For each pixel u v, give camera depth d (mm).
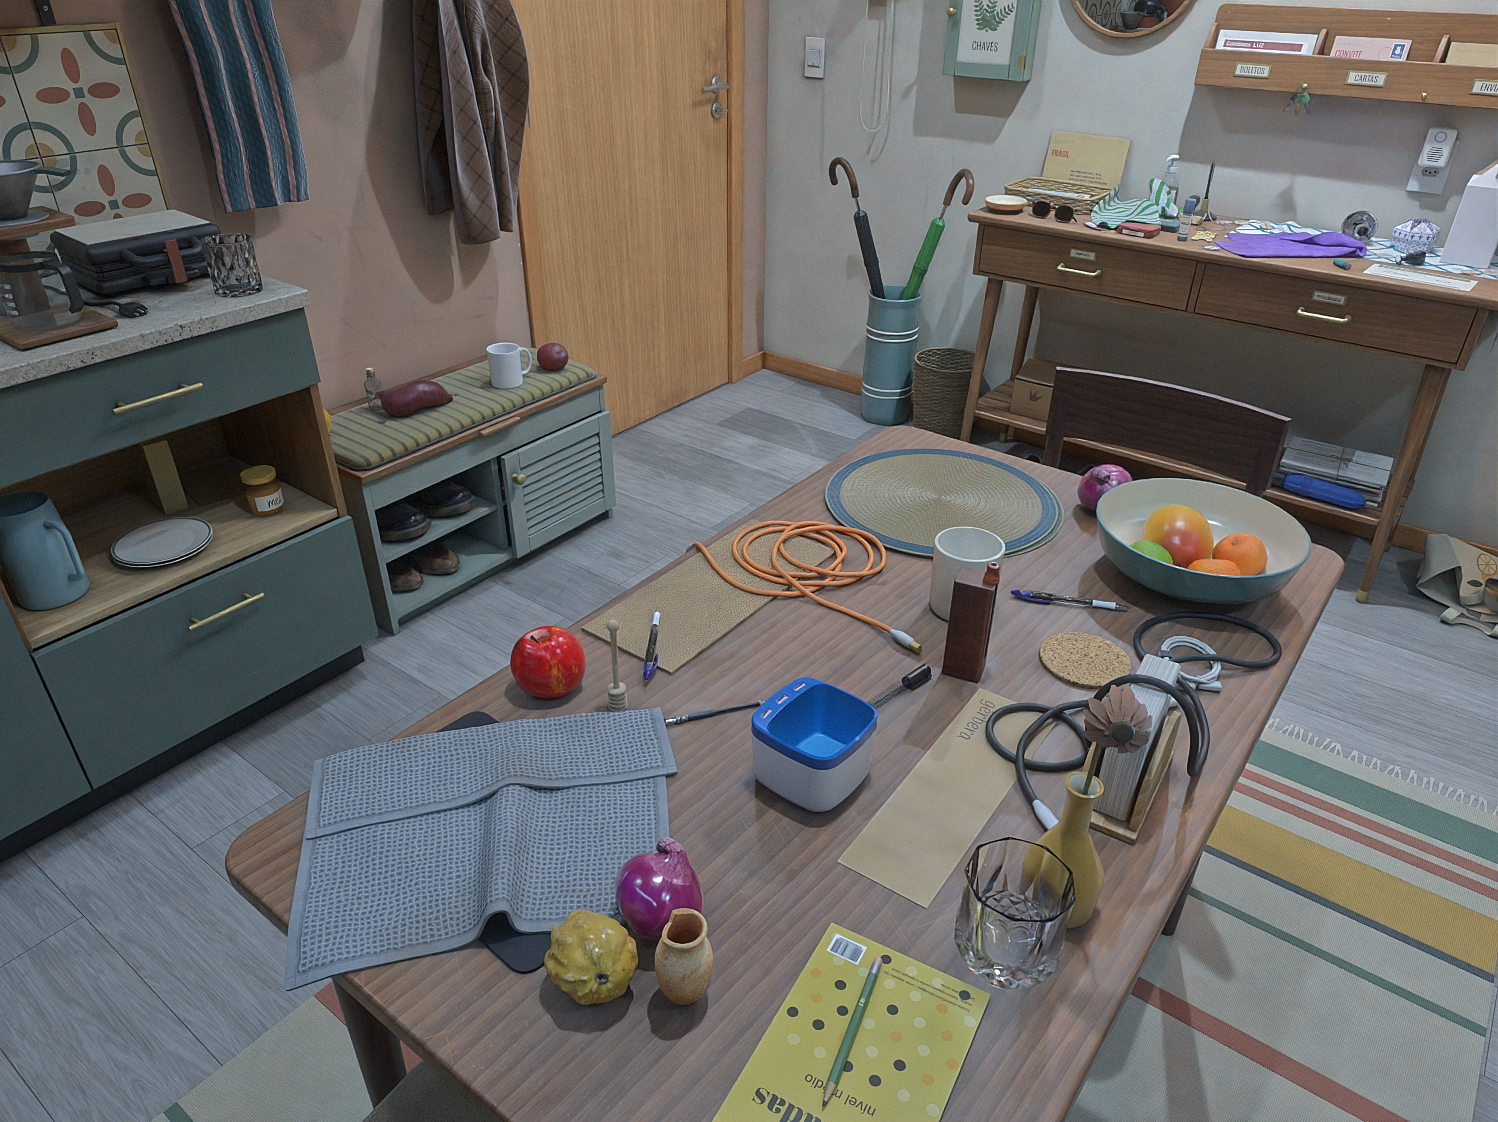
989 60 2917
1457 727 2202
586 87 2848
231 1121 1452
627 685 1108
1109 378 1759
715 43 3197
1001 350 3345
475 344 2830
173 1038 1564
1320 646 2450
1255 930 1744
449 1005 777
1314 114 2556
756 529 1390
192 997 1624
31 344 1596
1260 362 2877
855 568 1316
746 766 1002
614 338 3269
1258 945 1718
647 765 993
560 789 964
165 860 1861
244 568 1978
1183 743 1036
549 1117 705
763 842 919
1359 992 1643
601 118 2927
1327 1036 1577
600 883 869
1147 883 882
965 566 1162
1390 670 2372
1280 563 1266
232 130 2056
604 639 1173
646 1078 729
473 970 804
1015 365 3256
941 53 3058
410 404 2393
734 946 824
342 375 2532
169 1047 1551
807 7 3255
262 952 1696
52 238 1845
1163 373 3056
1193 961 1690
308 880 875
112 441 1707
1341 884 1830
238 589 1982
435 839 911
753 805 958
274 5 2123
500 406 2495
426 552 2592
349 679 2314
